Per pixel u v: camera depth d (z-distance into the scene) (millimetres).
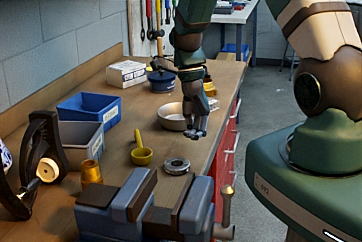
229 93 1316
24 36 1108
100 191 626
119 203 547
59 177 802
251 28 4604
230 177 1735
